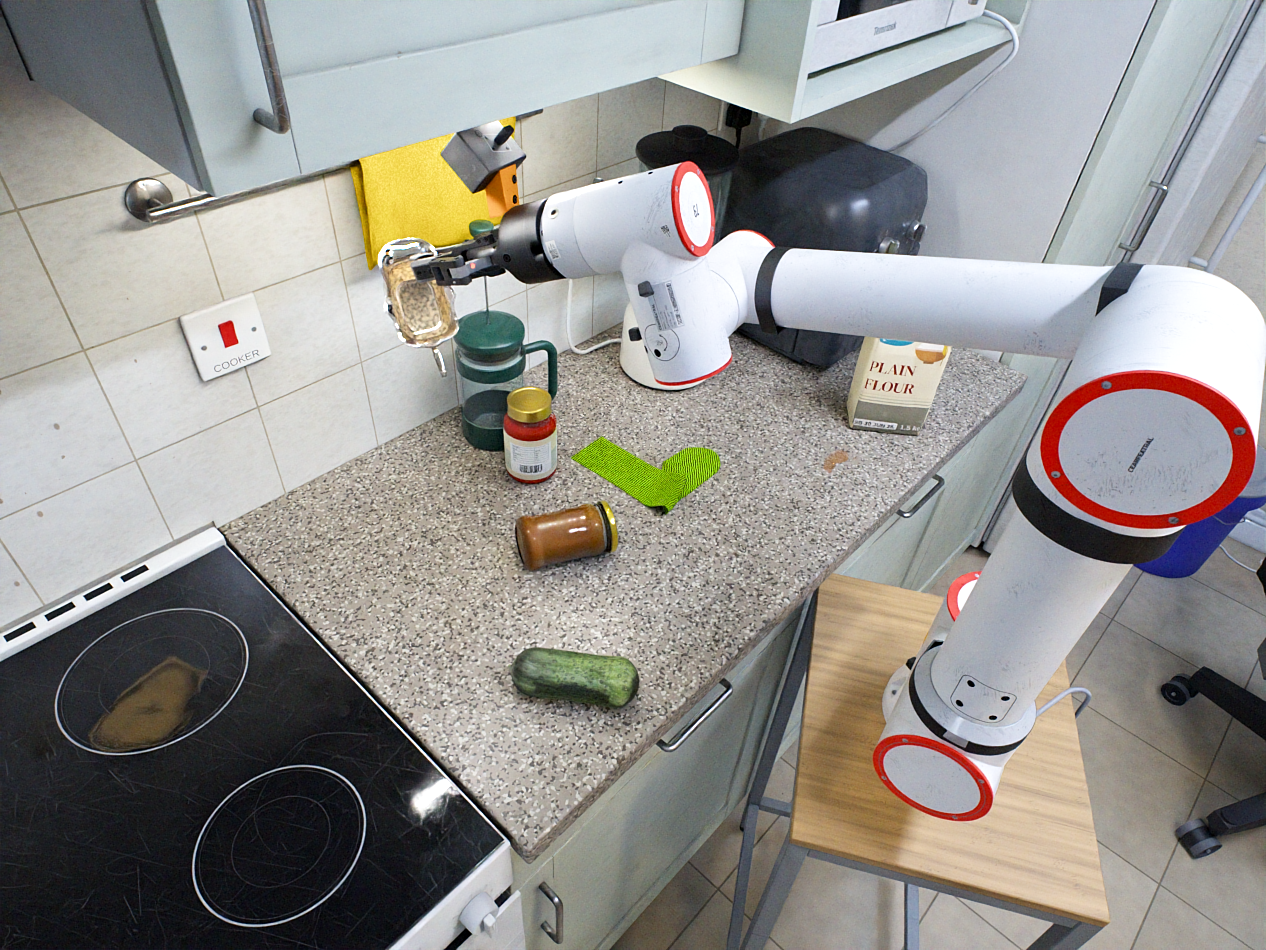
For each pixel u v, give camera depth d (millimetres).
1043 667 695
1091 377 522
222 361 966
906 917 1531
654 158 1141
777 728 1474
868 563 1467
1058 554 614
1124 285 608
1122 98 1195
